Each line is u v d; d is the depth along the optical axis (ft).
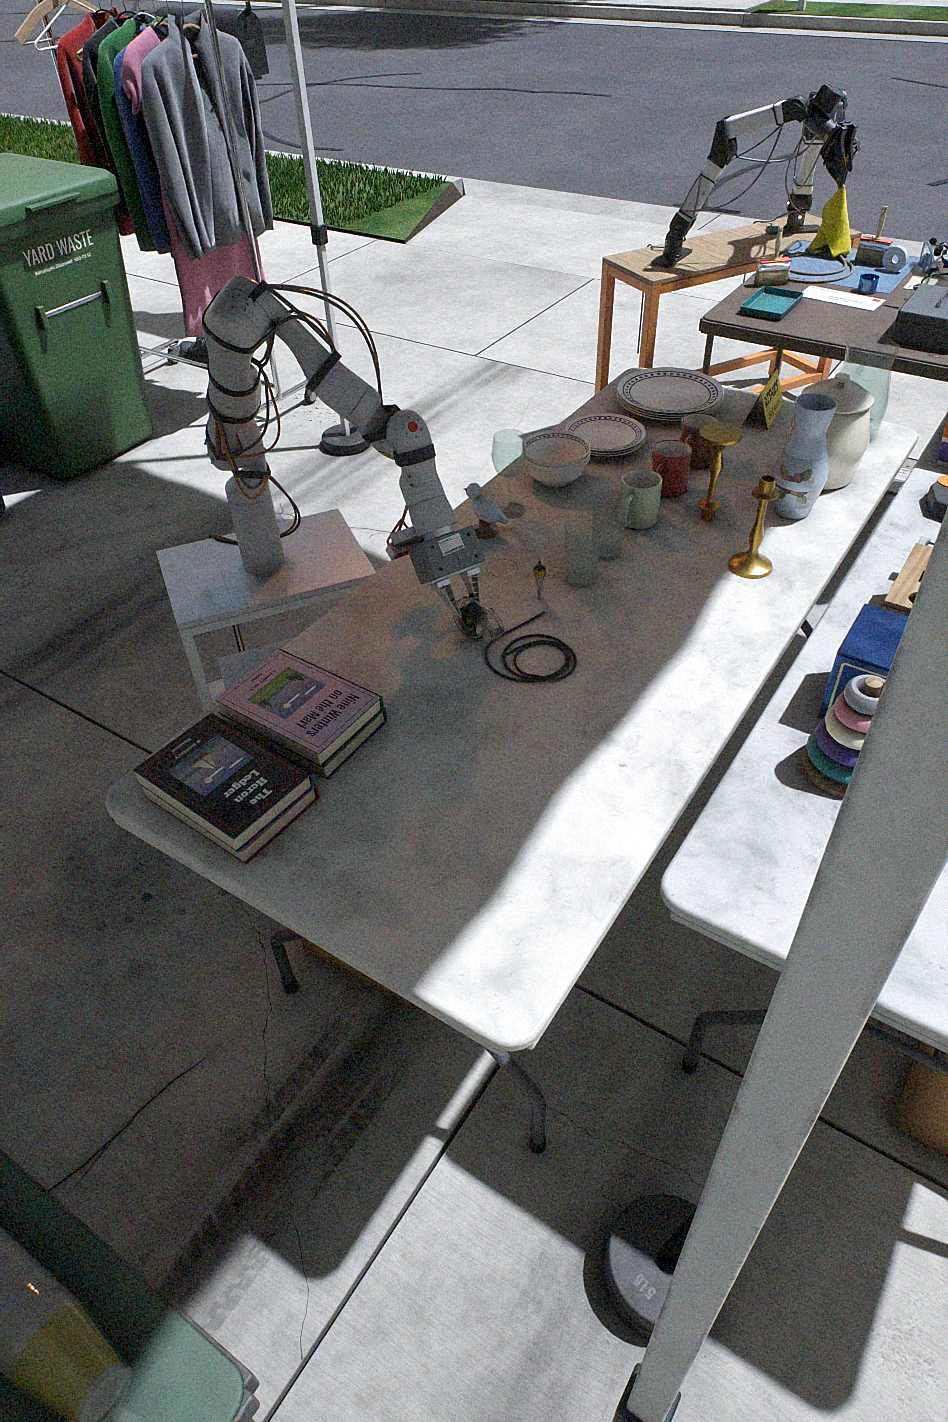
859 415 6.199
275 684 4.912
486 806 4.505
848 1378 4.782
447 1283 5.151
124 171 10.877
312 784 4.475
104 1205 5.502
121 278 11.221
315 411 13.198
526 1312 5.038
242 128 11.151
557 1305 5.058
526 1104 5.868
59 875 7.300
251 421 6.095
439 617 5.618
